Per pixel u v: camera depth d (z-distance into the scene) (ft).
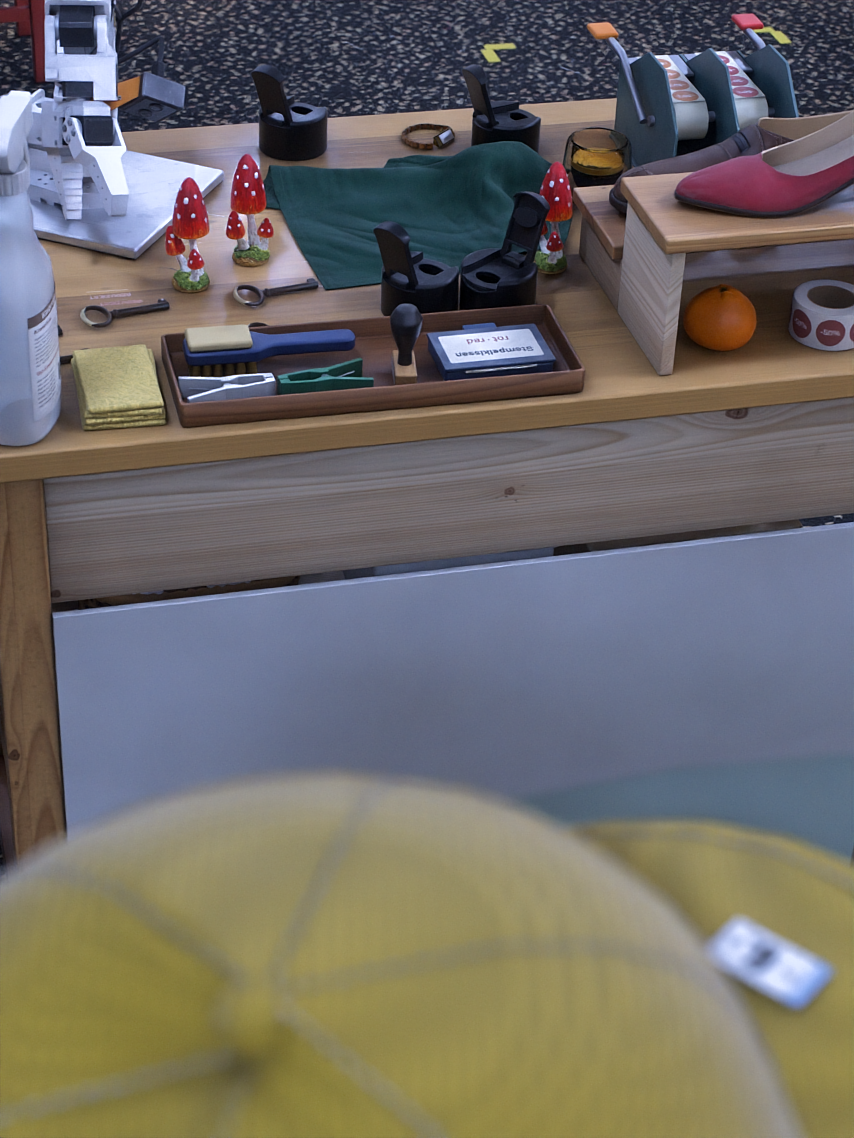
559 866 1.189
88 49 6.756
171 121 13.890
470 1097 1.045
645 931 1.176
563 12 15.541
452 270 6.522
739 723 7.082
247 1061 1.103
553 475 6.466
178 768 6.646
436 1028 1.075
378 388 6.091
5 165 5.515
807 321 6.466
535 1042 1.077
